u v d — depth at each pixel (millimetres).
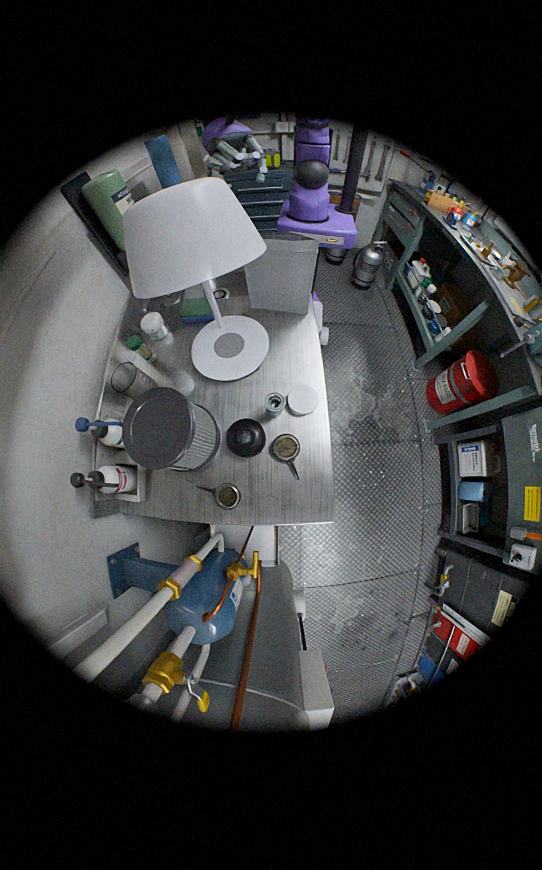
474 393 878
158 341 506
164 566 389
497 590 455
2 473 158
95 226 254
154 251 154
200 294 728
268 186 869
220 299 523
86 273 290
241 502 406
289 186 863
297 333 481
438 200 617
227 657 283
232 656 288
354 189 432
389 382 1364
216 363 457
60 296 244
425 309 1163
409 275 1236
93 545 318
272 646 348
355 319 1497
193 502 411
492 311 907
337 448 1293
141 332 520
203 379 470
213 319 500
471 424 1214
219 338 473
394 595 1024
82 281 286
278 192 916
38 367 228
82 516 309
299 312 489
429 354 1166
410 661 811
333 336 1470
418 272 1116
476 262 548
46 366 245
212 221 148
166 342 503
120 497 392
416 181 786
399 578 1053
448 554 924
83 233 240
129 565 383
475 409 804
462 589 698
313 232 525
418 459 1232
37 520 205
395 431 1287
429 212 675
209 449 379
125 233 147
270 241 288
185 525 798
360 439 1294
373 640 937
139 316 500
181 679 123
